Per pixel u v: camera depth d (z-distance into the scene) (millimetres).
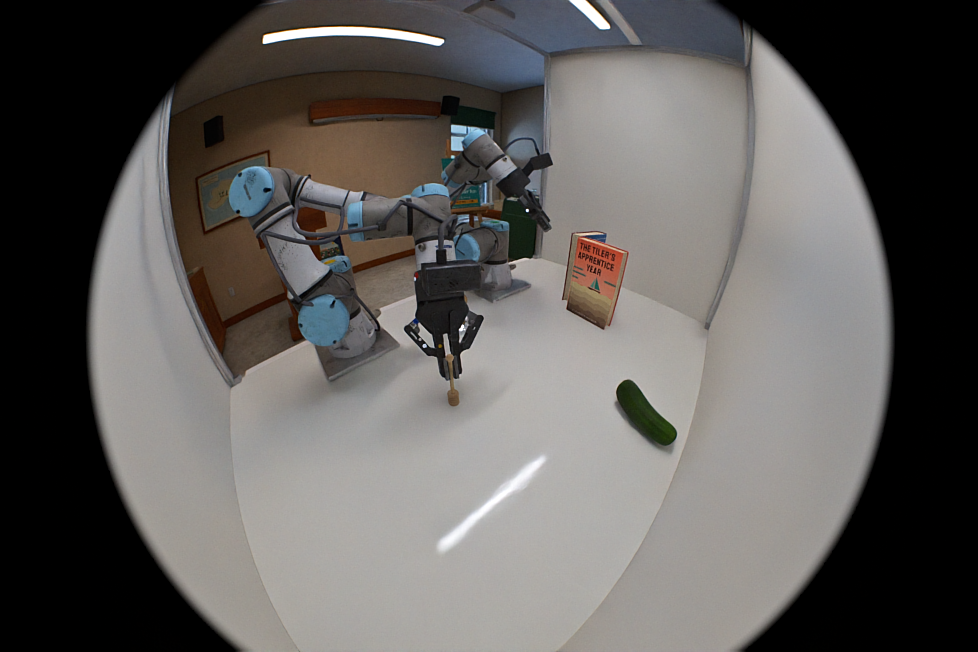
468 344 405
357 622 137
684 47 717
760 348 197
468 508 293
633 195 721
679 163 547
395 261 3506
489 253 693
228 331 1983
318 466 316
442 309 387
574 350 580
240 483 245
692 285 695
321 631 107
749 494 95
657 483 301
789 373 112
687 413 408
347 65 1488
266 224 251
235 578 90
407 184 3118
